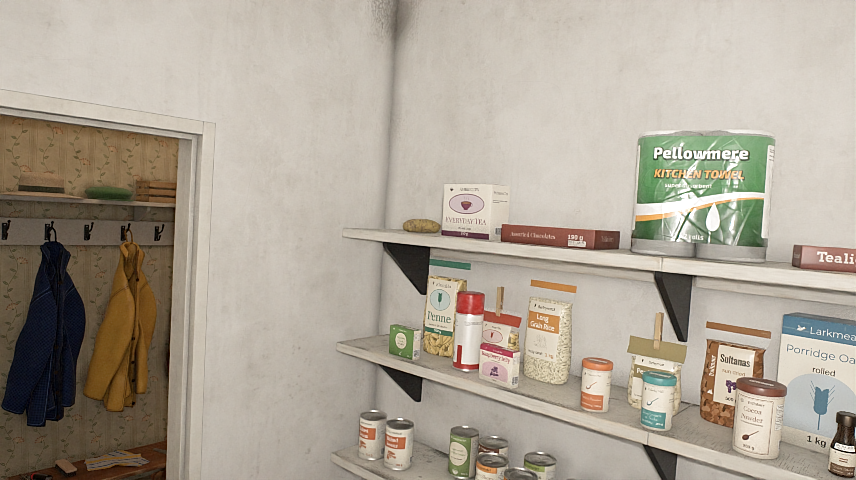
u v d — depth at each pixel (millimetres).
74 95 1129
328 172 1608
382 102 1739
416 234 1391
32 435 2843
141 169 3160
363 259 1726
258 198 1452
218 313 1392
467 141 1574
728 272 919
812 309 1043
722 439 980
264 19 1428
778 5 1084
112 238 3053
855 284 807
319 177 1587
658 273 1043
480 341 1340
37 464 2866
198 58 1312
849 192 1008
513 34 1480
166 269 3302
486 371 1266
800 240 1058
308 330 1594
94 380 2945
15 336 2765
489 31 1530
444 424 1614
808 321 958
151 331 3182
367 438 1529
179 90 1285
